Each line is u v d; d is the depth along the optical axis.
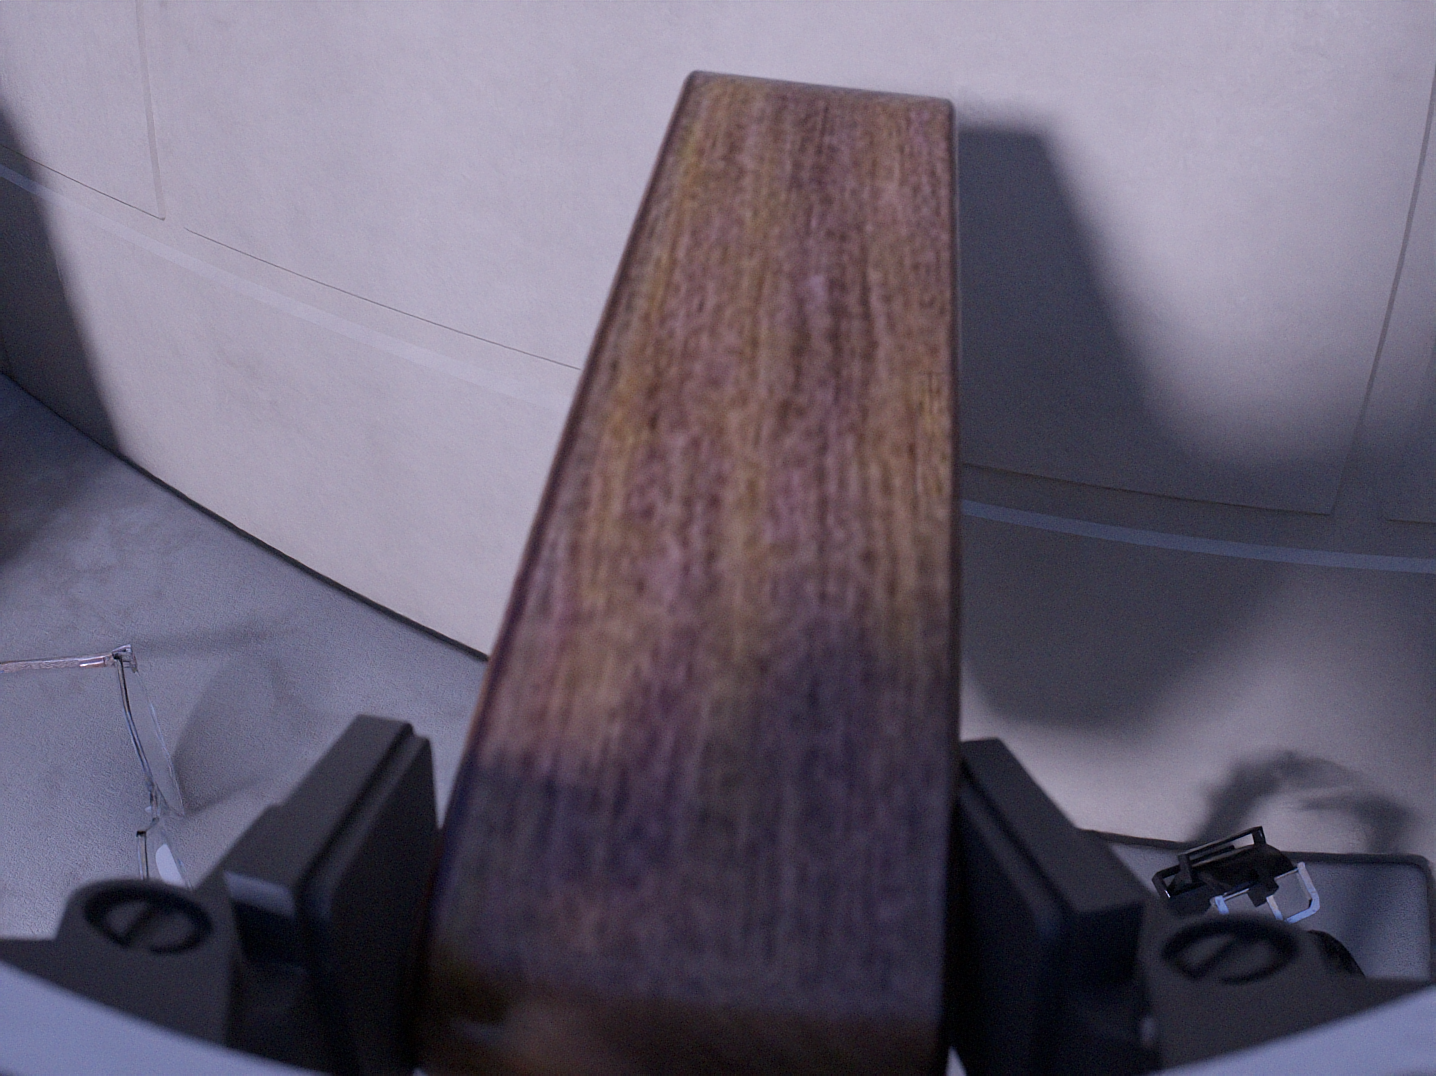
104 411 0.386
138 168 0.341
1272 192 0.222
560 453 0.106
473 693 0.299
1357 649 0.230
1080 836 0.065
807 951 0.062
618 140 0.269
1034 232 0.240
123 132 0.341
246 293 0.329
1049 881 0.059
